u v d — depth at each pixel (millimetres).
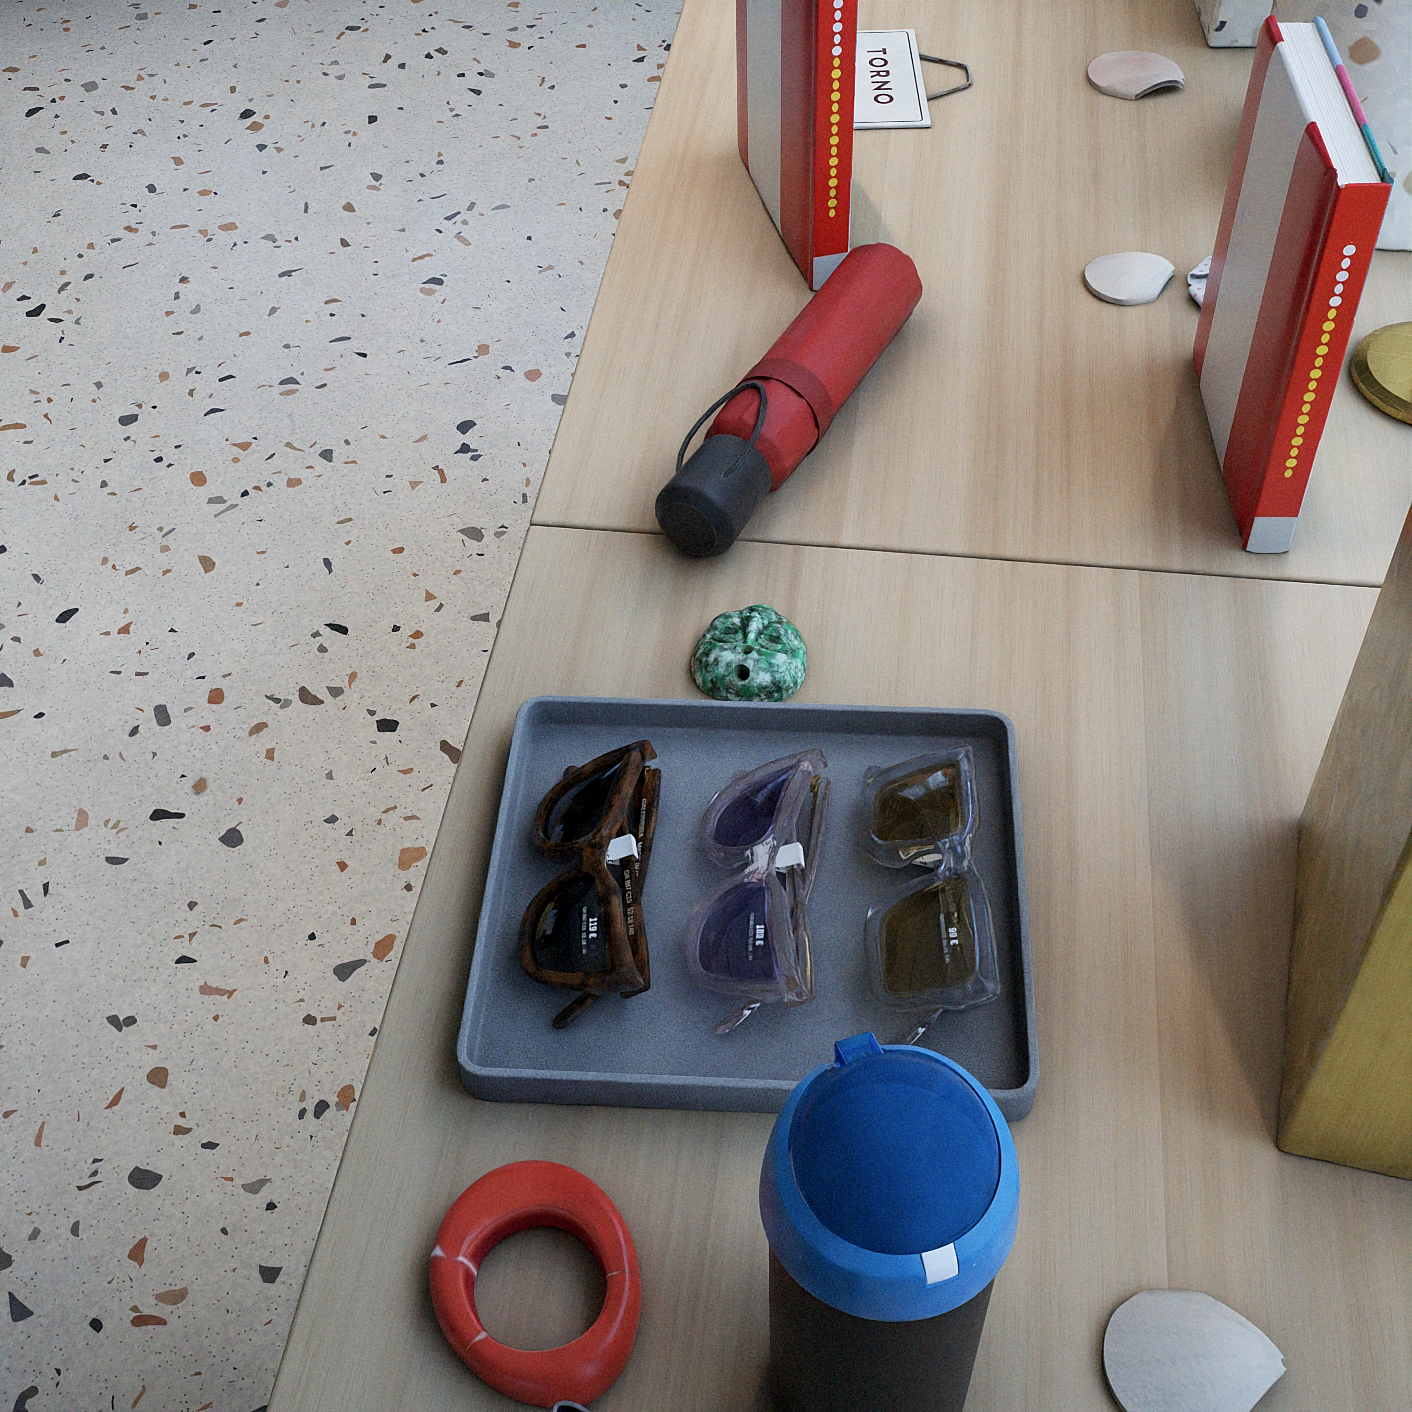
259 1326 1218
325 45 2419
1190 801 802
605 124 2267
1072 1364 632
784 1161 507
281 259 2078
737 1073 709
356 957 1420
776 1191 507
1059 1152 687
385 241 2099
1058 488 946
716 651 846
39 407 1900
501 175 2191
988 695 847
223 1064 1356
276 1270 1245
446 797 1528
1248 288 890
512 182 2180
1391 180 762
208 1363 1201
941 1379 556
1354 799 657
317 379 1924
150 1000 1396
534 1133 697
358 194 2168
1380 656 660
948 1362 548
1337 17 1010
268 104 2316
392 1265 661
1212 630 873
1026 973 718
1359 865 621
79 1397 1187
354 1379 633
